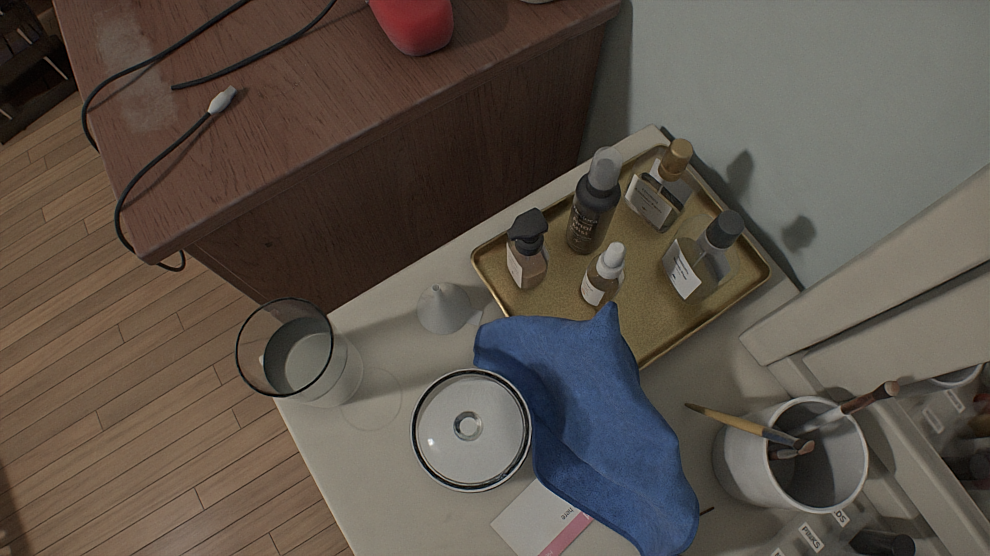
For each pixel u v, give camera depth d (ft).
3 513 3.576
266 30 1.603
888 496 1.322
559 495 1.417
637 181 1.582
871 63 1.095
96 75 1.548
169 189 1.400
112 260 4.346
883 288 0.984
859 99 1.170
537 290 1.632
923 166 1.111
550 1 1.643
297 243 1.802
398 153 1.728
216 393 3.956
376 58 1.558
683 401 1.525
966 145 0.997
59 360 4.025
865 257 0.991
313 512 3.662
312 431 1.490
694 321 1.595
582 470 1.447
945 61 0.949
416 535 1.394
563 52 1.795
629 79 1.941
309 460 1.461
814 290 1.174
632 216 1.724
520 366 1.533
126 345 4.080
